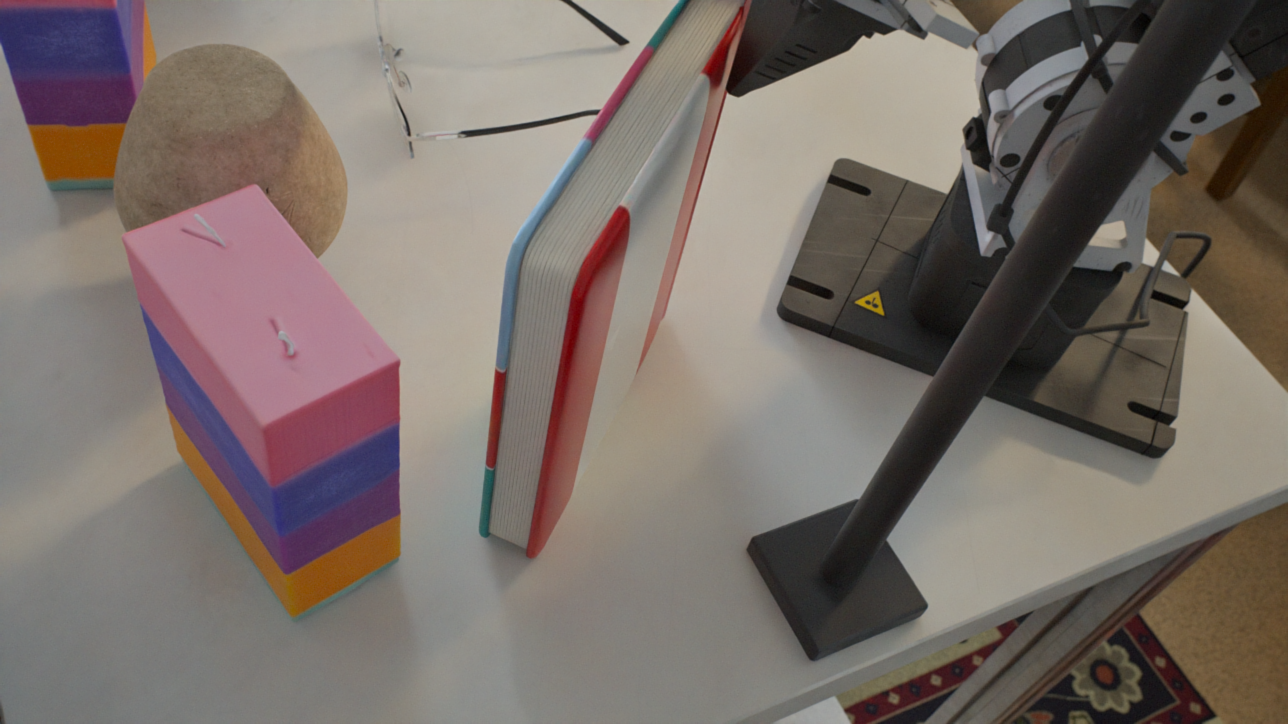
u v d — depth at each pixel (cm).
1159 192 201.0
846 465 59.5
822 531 55.7
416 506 54.8
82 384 56.1
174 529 52.5
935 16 37.1
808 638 52.5
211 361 40.3
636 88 43.5
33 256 60.0
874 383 62.9
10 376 55.8
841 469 59.3
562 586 53.4
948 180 73.1
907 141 74.7
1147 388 64.0
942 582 56.4
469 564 53.4
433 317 61.3
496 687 50.3
